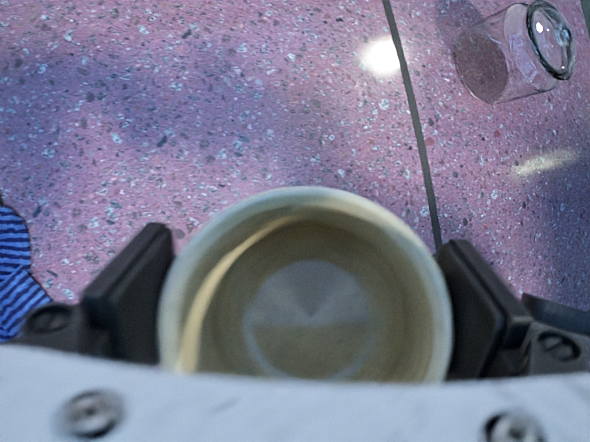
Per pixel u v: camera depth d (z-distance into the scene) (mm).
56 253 386
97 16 383
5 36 348
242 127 447
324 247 169
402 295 145
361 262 165
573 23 658
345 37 483
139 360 78
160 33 409
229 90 440
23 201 370
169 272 91
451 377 84
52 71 371
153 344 87
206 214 439
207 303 134
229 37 436
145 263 81
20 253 364
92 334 66
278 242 167
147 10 402
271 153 460
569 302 673
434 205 539
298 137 469
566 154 646
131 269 77
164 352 87
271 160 460
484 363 70
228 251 127
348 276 168
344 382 156
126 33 396
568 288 668
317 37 471
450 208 549
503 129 582
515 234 600
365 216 95
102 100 394
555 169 634
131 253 81
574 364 54
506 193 588
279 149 463
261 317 166
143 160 413
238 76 442
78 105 385
